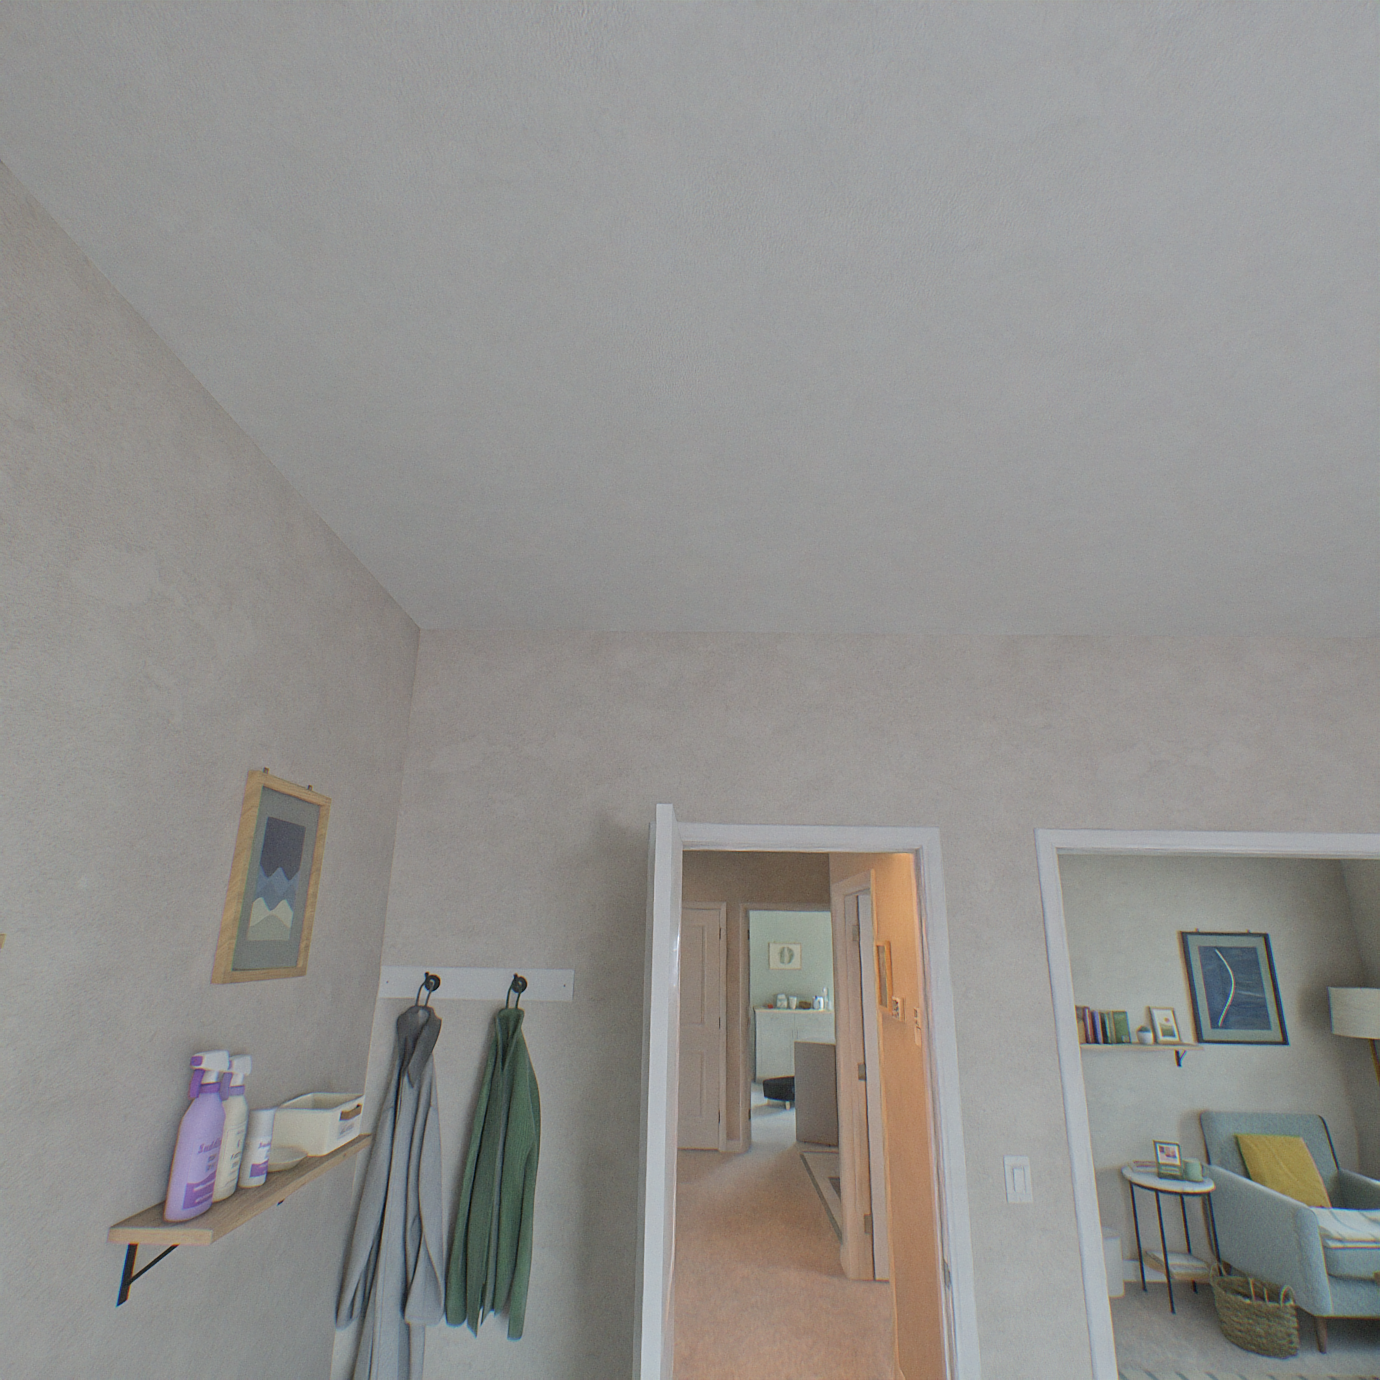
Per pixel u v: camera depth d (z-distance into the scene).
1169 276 1.218
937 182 1.074
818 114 0.989
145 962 1.363
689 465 1.726
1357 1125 4.611
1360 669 2.576
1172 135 1.006
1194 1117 4.639
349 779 2.147
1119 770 2.495
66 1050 1.195
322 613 1.983
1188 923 4.950
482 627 2.655
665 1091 1.554
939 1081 2.240
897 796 2.484
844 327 1.331
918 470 1.729
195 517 1.483
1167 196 1.088
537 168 1.065
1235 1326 3.704
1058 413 1.536
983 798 2.478
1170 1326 3.879
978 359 1.398
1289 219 1.119
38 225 1.128
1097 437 1.606
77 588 1.205
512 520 1.968
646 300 1.282
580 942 2.375
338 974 2.094
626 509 1.908
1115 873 5.045
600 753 2.541
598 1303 2.110
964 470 1.726
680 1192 5.794
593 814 2.485
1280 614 2.436
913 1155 3.111
